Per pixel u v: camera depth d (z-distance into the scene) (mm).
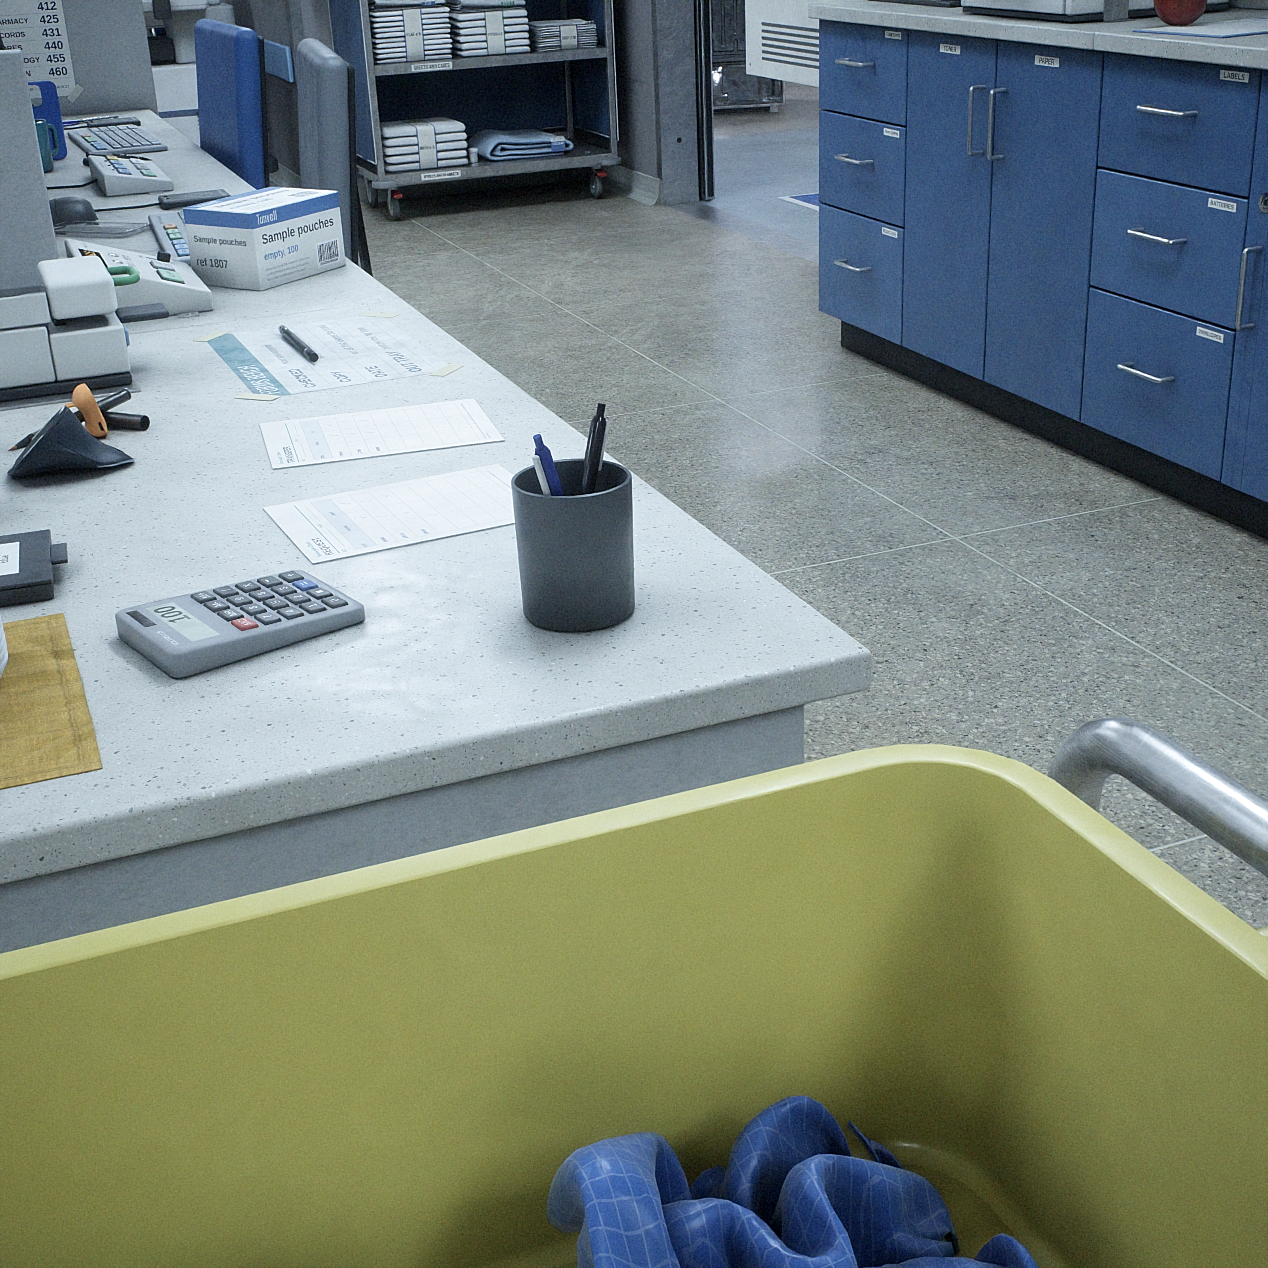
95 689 1106
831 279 4563
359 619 1185
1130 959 550
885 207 4230
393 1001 569
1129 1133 562
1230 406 3191
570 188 7366
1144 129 3271
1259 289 3062
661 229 6417
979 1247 620
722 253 5962
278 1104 564
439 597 1225
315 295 2166
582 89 7230
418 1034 577
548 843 575
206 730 1045
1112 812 2357
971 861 623
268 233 2195
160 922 540
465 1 6590
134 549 1342
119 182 2958
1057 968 589
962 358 4029
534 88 7300
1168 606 2996
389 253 6208
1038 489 3583
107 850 960
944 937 637
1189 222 3202
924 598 3074
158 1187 557
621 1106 617
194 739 1034
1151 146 3262
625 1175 535
